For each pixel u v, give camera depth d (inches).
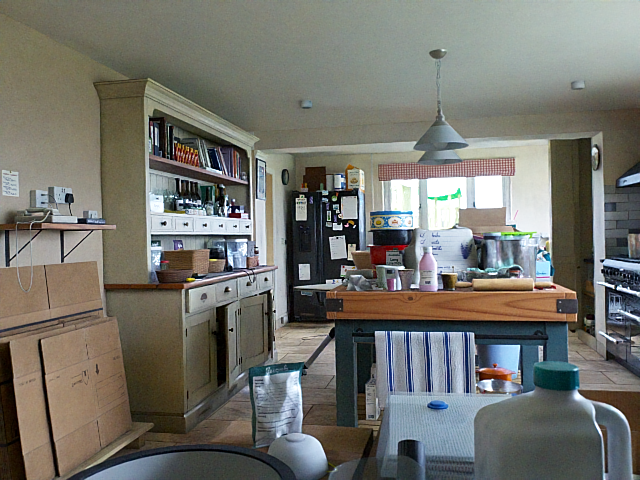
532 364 124.70
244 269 186.01
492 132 206.67
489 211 153.86
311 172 321.40
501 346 140.66
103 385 116.32
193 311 135.12
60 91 120.72
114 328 123.77
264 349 183.47
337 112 194.00
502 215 153.81
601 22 115.45
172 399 132.12
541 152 297.37
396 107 188.24
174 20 109.85
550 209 234.29
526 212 299.08
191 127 175.72
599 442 22.32
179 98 145.87
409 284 102.76
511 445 22.49
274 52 129.98
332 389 167.09
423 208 314.67
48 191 116.26
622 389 160.79
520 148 299.55
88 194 129.78
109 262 134.39
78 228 108.91
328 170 321.16
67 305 117.50
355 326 104.40
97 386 114.21
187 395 133.09
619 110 197.77
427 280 100.43
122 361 124.96
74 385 107.25
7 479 94.61
